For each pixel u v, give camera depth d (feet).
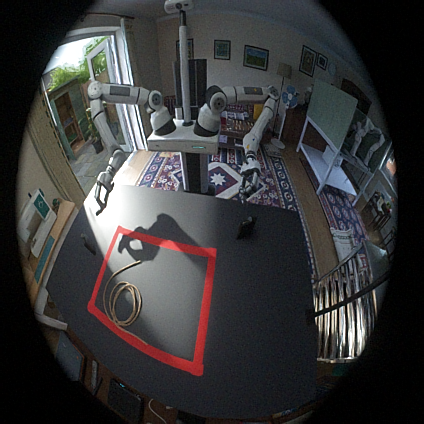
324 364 1.845
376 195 4.210
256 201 5.737
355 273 1.341
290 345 1.115
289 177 6.803
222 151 7.980
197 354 1.176
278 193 6.040
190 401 0.834
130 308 1.416
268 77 7.788
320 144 8.506
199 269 1.794
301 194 6.079
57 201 2.330
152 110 2.360
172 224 2.210
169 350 1.183
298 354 1.017
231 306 1.506
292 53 5.977
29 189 1.432
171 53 7.640
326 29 2.566
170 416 0.980
